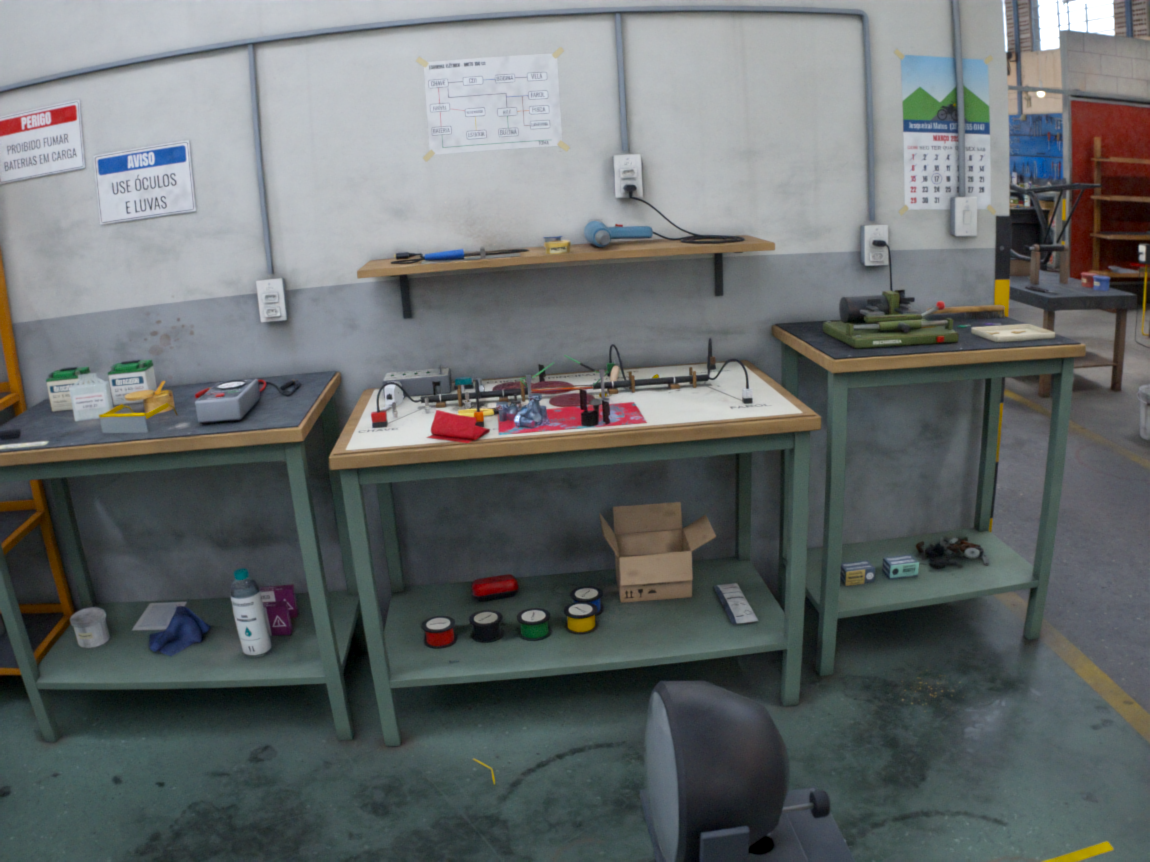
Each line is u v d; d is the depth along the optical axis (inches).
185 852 71.50
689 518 108.67
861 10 92.55
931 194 99.88
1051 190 200.87
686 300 101.16
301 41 89.52
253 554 105.31
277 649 92.08
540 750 86.41
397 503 105.02
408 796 80.08
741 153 96.97
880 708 88.27
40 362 96.37
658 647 89.22
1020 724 82.06
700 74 94.16
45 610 103.74
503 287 99.04
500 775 82.82
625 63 93.22
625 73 93.53
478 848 72.92
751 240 92.88
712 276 100.63
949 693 89.20
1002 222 101.36
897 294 92.85
